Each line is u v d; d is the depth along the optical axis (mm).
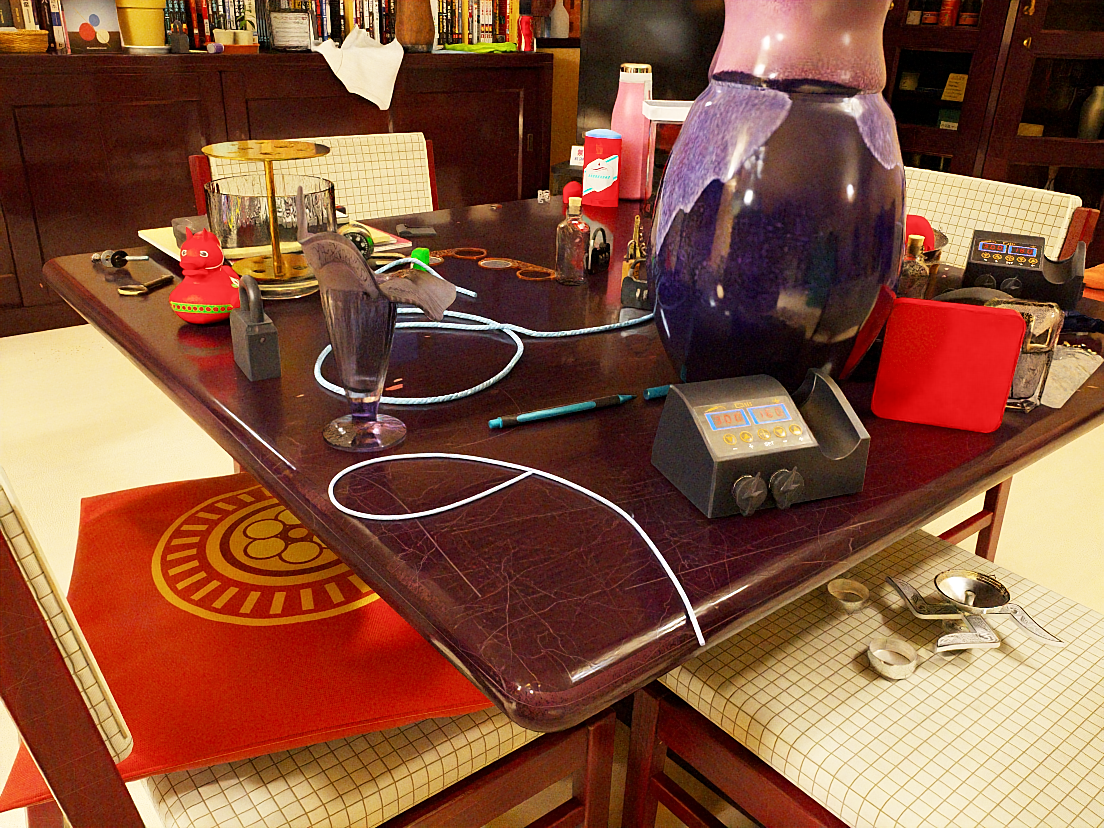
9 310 2509
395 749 768
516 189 3458
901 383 748
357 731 726
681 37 3057
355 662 738
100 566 855
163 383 817
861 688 850
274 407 744
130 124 2549
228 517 904
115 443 1959
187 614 769
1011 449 727
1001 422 765
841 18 622
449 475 647
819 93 635
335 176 1638
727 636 530
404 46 3008
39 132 2423
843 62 630
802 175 634
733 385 634
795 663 880
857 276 659
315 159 1611
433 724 795
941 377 737
